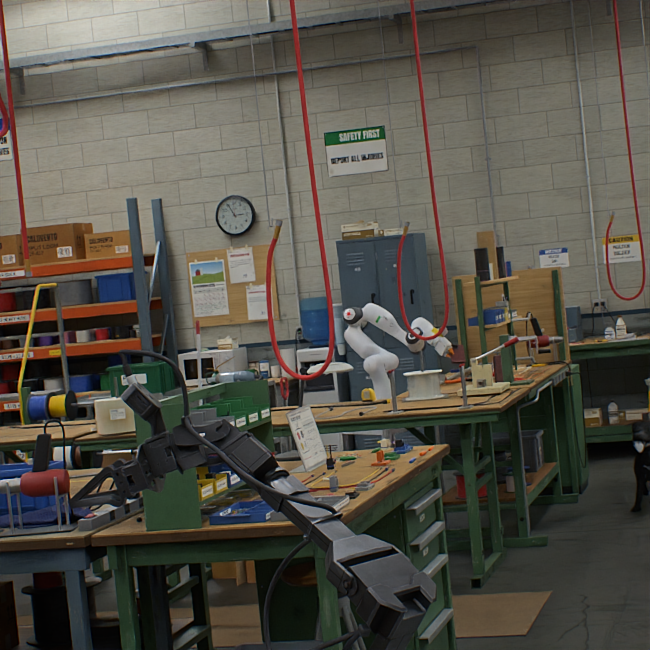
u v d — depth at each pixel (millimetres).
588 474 10859
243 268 13435
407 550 5688
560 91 12723
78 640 4850
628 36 12570
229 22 13369
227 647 7124
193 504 4711
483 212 12926
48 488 4920
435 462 6128
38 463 4942
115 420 8168
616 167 12646
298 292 13345
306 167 13271
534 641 6680
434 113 12982
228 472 5021
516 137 12828
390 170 13097
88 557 4848
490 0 12549
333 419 7870
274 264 13383
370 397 8690
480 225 12938
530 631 6863
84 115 13733
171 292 13622
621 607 7144
